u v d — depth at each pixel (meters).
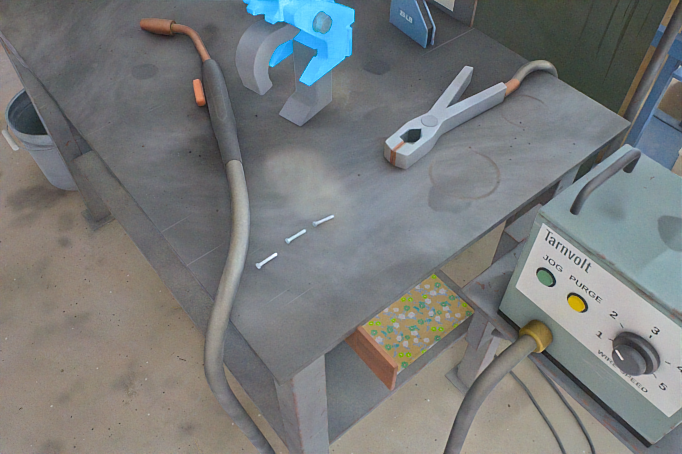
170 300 1.643
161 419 1.436
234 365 1.237
